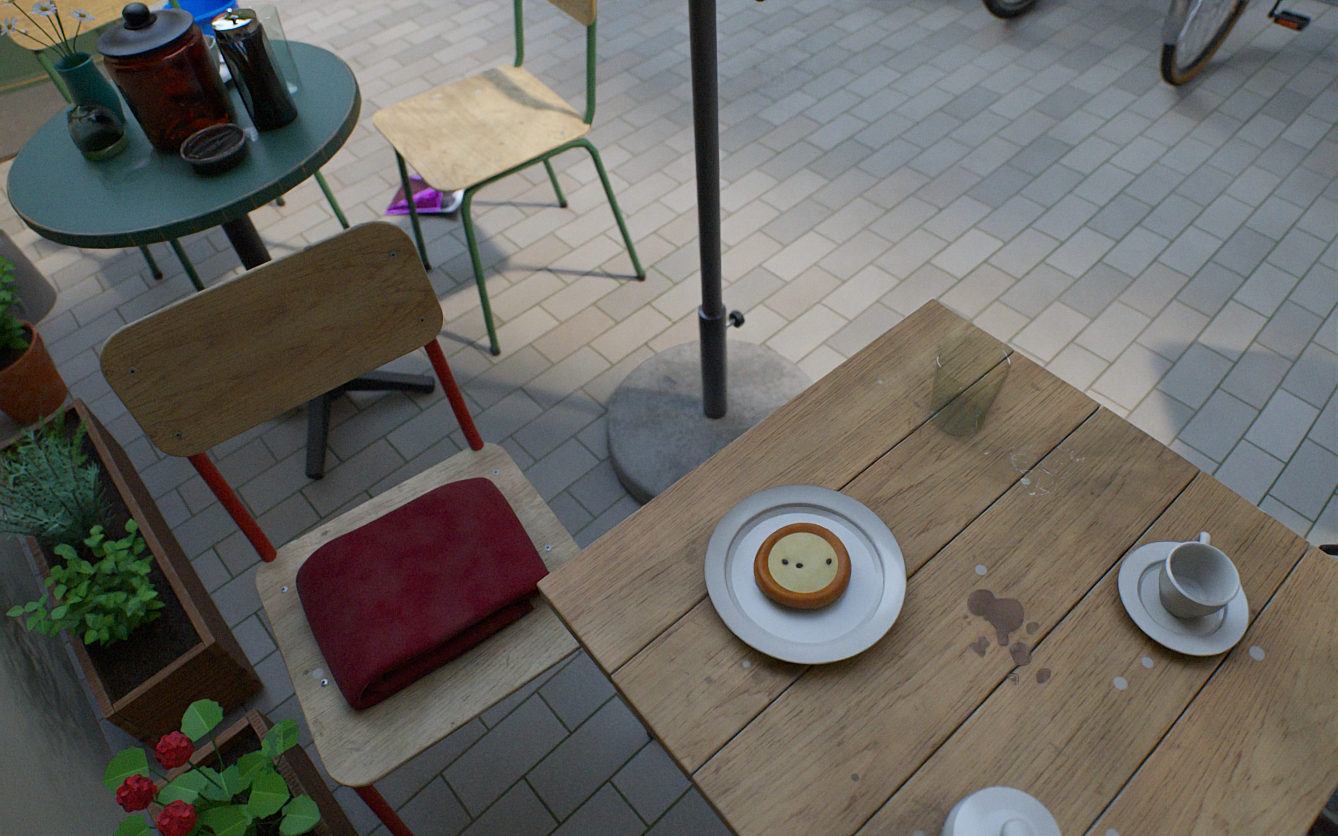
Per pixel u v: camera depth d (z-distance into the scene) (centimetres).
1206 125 253.6
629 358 201.9
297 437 190.7
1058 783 68.2
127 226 123.5
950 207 232.9
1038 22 298.3
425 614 104.4
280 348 102.7
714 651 76.9
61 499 138.0
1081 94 266.8
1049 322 202.8
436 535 112.0
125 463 174.9
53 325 219.9
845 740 71.3
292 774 122.0
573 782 139.9
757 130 262.0
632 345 204.6
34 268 220.1
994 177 240.6
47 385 195.1
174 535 175.1
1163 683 72.9
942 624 77.6
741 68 286.4
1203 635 74.8
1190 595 71.8
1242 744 69.0
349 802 139.2
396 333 110.4
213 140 131.8
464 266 226.6
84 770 130.2
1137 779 67.9
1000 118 259.7
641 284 218.8
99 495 159.6
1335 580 78.0
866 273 217.3
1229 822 65.2
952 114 262.3
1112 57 281.1
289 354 103.7
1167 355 194.3
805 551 79.8
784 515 85.0
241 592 165.7
